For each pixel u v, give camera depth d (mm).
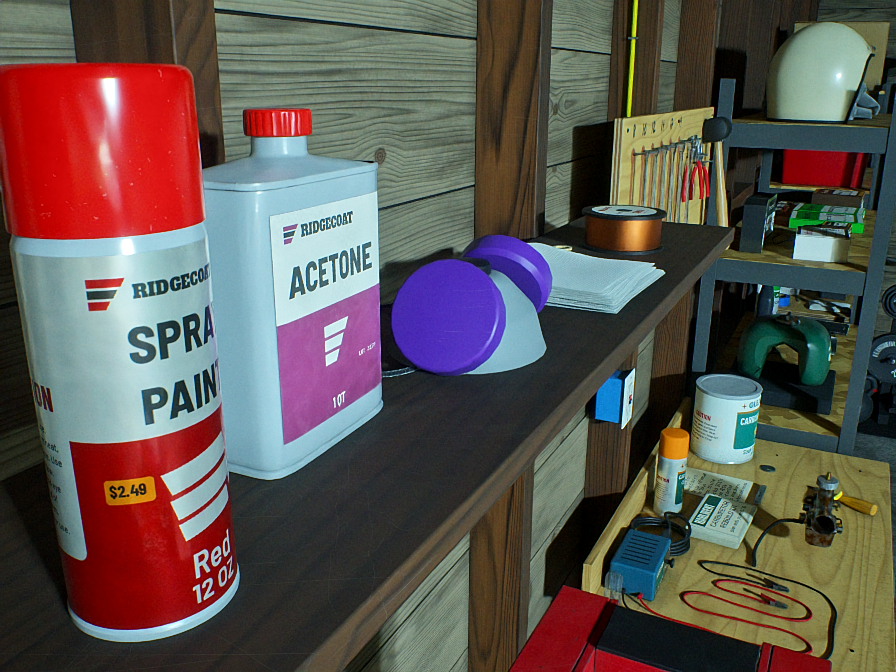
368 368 471
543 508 1560
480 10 1004
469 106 1027
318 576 328
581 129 1440
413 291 551
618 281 750
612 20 1515
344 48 770
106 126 237
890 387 4558
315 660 283
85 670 274
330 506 382
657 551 1573
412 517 373
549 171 1323
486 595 1251
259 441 402
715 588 1571
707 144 2003
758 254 2220
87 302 250
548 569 1653
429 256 988
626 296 728
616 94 1548
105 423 262
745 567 1634
